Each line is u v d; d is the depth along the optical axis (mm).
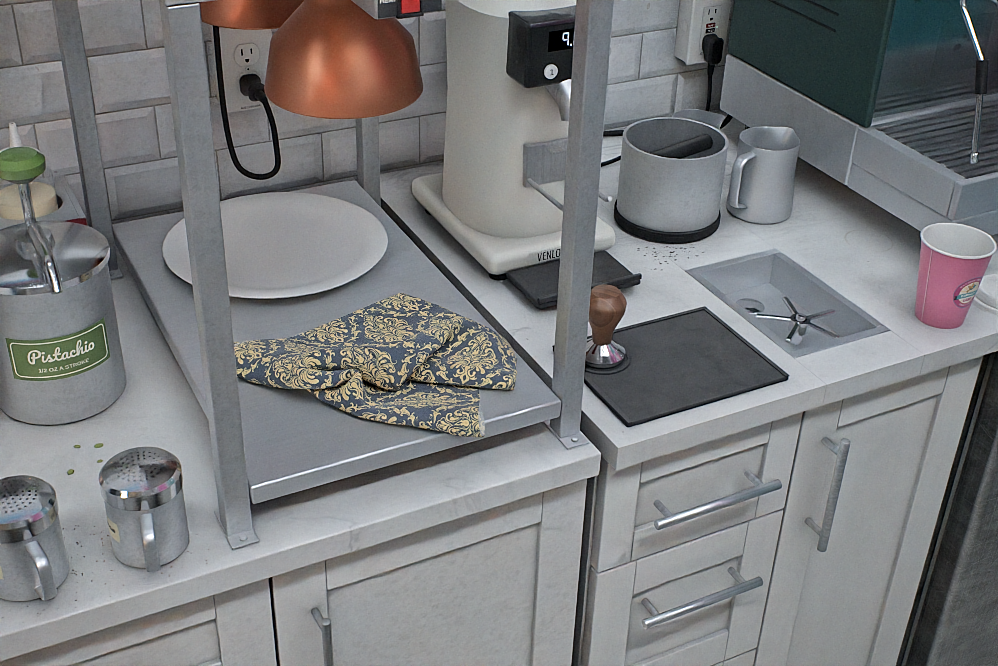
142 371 1430
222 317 1075
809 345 1607
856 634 1826
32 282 1245
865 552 1727
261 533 1208
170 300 1457
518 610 1440
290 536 1205
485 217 1629
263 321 1425
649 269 1668
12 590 1111
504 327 1535
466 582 1375
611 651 1553
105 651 1177
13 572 1100
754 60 1880
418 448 1253
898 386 1558
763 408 1421
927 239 1566
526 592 1431
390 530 1242
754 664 1727
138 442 1320
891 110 1743
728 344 1508
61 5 1422
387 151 1880
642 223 1729
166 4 920
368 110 1138
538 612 1448
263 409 1284
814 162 1810
